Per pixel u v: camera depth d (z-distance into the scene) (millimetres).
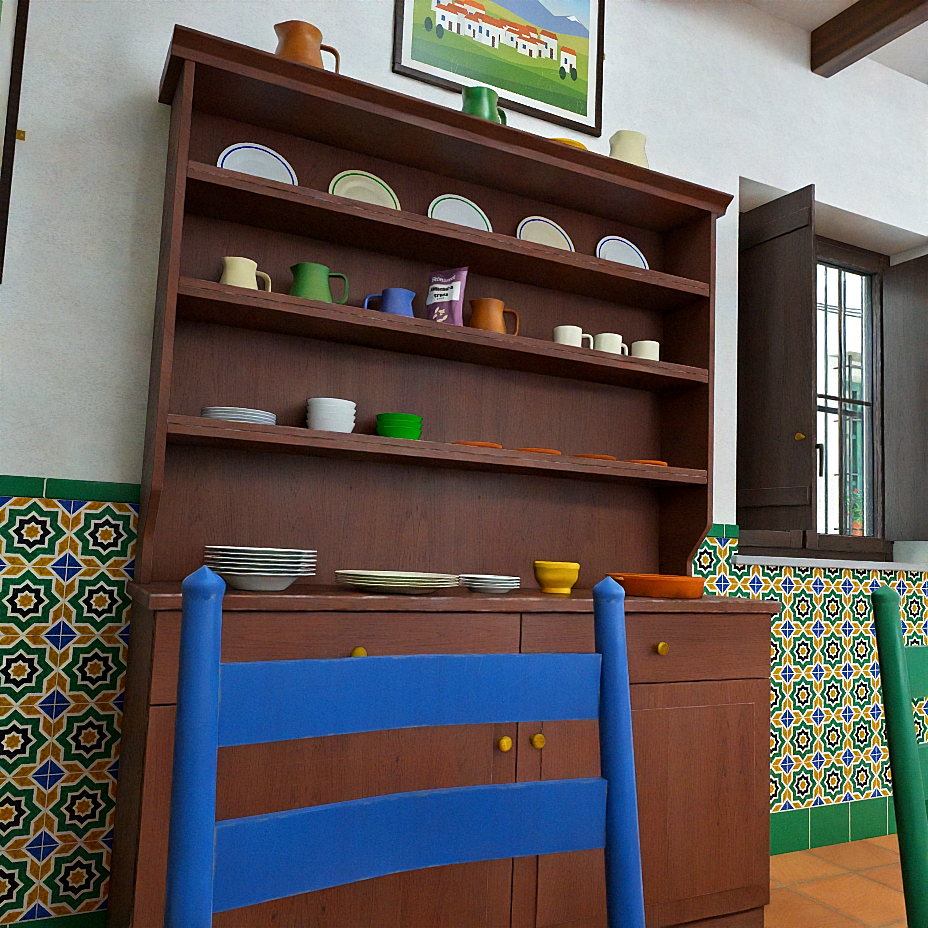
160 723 1482
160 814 1471
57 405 1859
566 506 2420
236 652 1550
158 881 1462
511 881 1785
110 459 1901
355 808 615
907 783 863
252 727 587
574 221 2504
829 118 3118
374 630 1676
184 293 1770
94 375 1898
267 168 2073
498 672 696
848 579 2977
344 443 1910
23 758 1773
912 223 3302
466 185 2341
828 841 2839
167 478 1922
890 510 3350
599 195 2395
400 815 637
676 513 2508
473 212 2330
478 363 2305
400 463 2175
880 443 3420
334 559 2091
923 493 3225
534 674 708
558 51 2552
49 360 1858
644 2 2737
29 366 1839
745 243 2941
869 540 3344
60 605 1825
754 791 2108
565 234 2467
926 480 3217
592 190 2365
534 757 1824
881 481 3404
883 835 2965
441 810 654
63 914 1787
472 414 2299
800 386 2694
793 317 2742
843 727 2913
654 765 1966
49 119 1892
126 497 1894
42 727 1793
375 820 624
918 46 3160
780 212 2827
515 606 1806
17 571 1792
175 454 1934
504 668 698
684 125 2781
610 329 2538
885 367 3424
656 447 2587
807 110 3065
